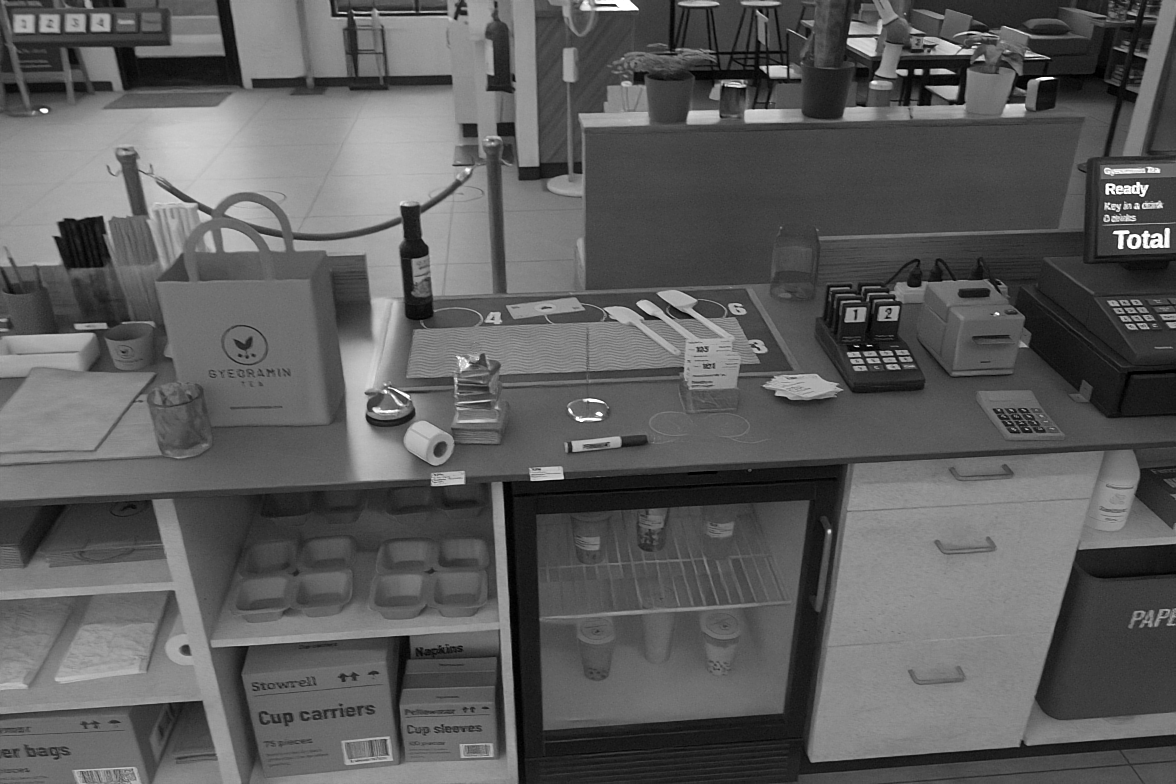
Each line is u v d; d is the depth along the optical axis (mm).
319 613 1813
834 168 3245
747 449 1587
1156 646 2024
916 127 3206
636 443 1588
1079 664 2031
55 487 1493
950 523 1780
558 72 5850
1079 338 1743
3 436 1607
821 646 1928
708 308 2076
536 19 5700
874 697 1970
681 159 3184
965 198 3337
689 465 1548
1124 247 1775
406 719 1966
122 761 1931
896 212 3337
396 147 6808
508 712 1901
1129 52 5947
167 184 3175
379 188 5960
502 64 5839
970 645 1927
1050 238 2186
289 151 6717
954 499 1756
